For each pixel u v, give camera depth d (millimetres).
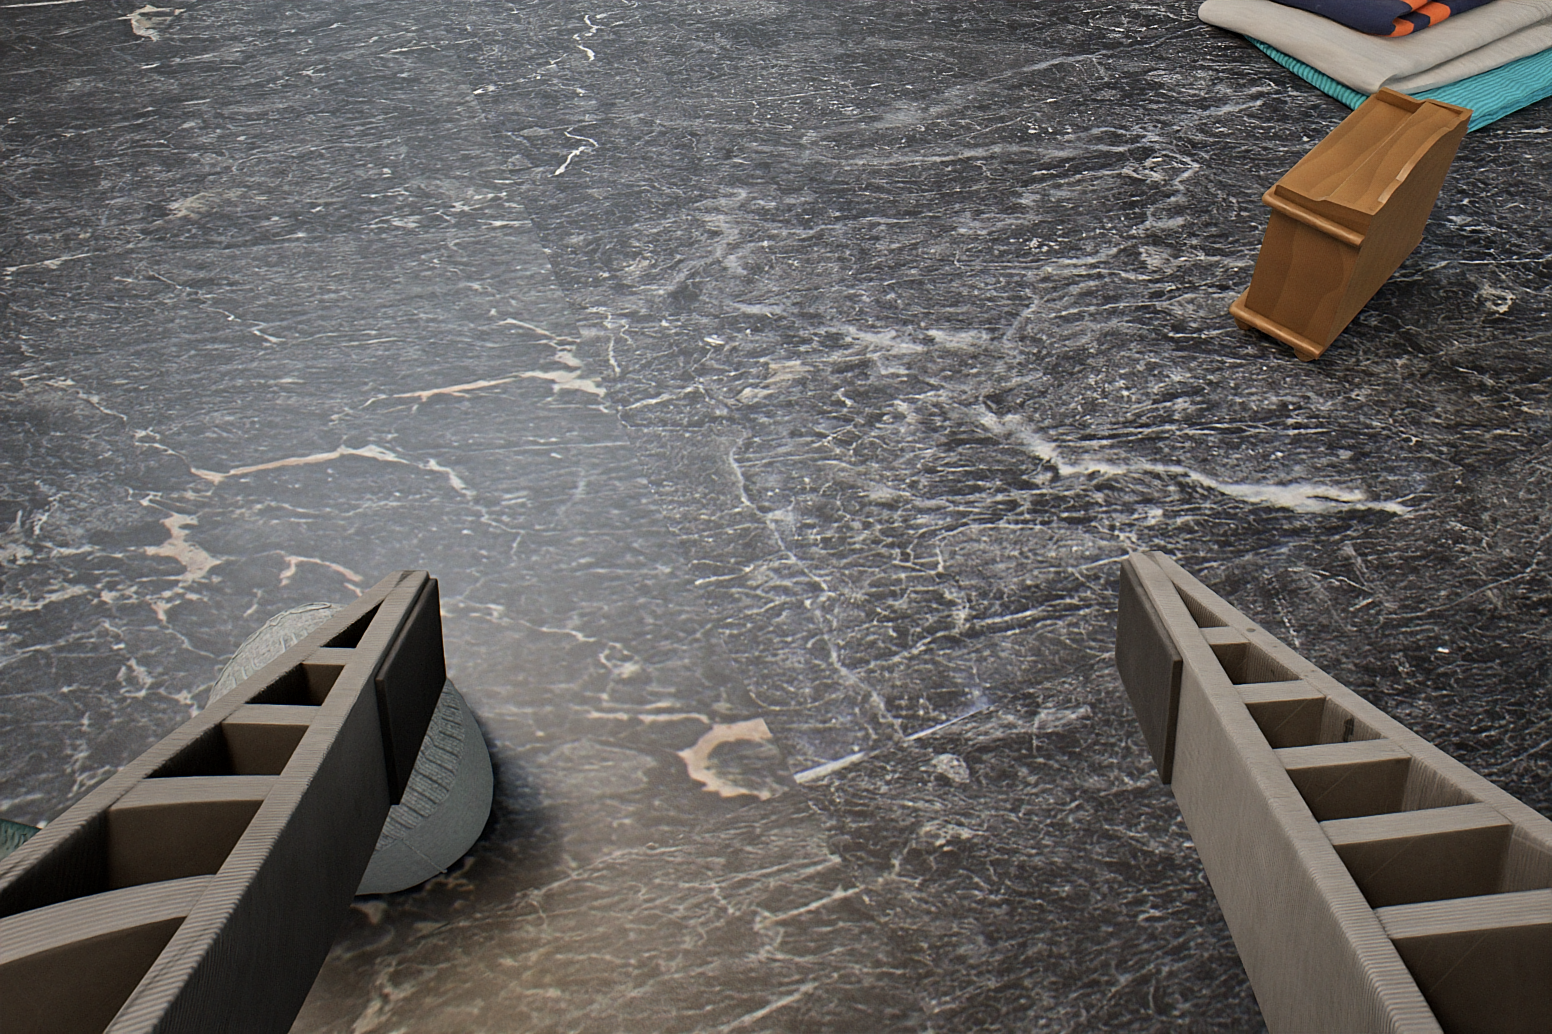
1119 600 165
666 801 351
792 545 423
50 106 589
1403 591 416
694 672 385
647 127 594
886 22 671
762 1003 307
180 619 386
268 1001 103
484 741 351
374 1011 305
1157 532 432
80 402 453
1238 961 319
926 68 639
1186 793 137
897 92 622
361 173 562
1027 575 417
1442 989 96
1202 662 139
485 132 588
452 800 315
